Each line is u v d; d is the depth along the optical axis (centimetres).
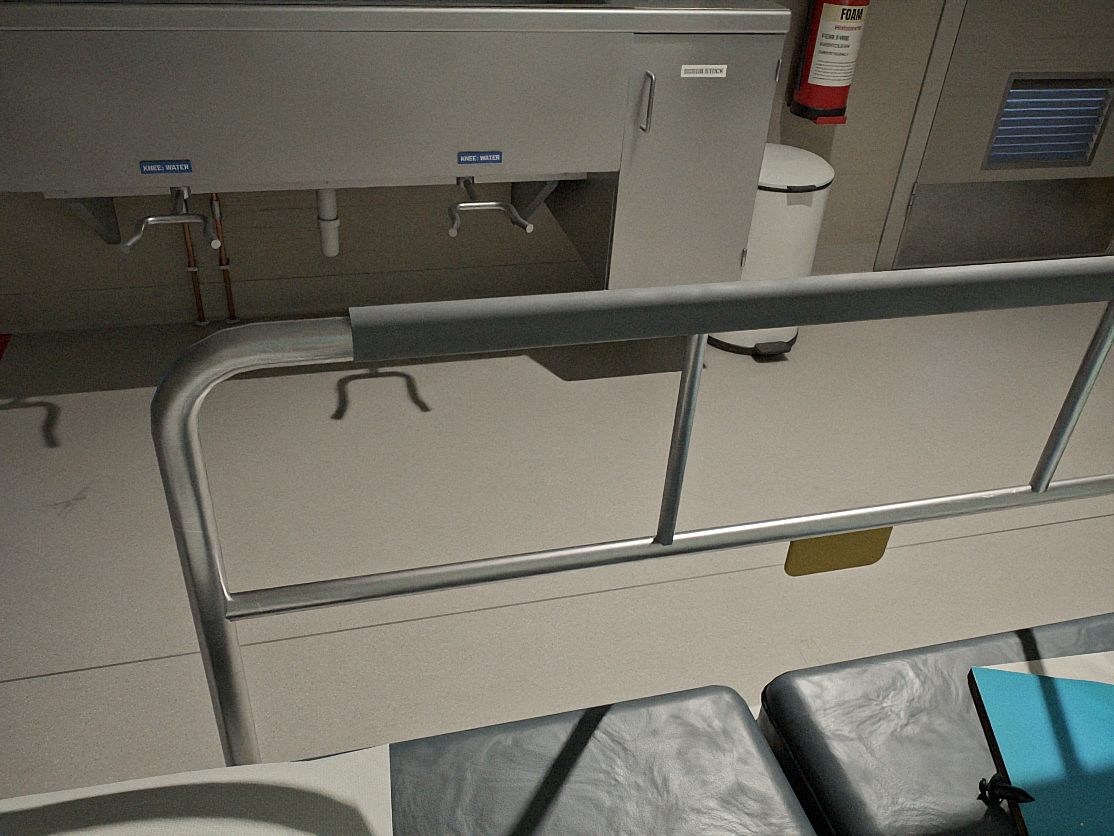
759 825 57.5
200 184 179.5
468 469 208.0
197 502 53.9
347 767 53.3
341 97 176.6
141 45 163.0
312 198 248.3
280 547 183.6
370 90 177.3
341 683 156.8
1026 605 181.9
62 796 48.1
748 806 58.5
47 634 162.0
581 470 210.1
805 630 173.0
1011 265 61.4
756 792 59.4
